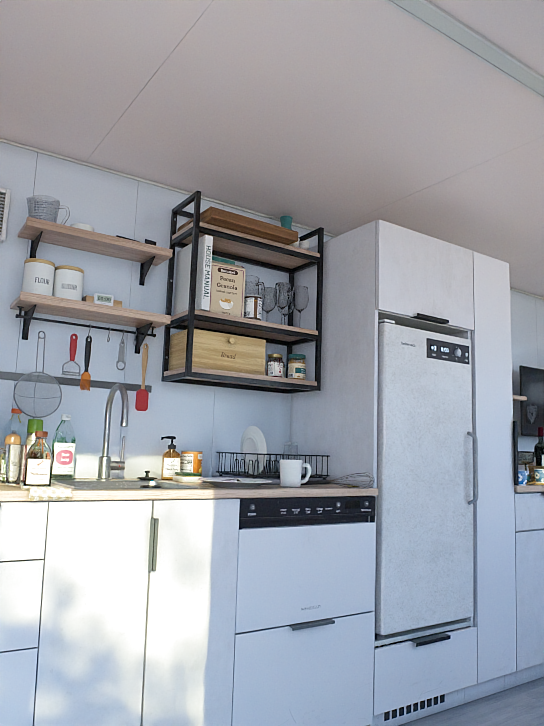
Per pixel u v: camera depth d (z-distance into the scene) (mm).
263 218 2797
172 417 2438
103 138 2142
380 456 2294
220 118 1990
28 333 2149
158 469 2382
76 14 1515
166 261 2492
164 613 1735
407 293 2453
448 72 1704
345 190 2511
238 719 1833
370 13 1483
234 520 1896
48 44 1634
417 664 2283
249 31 1564
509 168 2262
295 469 2123
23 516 1546
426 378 2455
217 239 2469
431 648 2333
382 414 2310
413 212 2713
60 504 1602
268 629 1931
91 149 2224
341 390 2484
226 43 1615
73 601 1595
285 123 2009
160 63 1708
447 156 2191
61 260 2245
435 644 2348
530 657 2685
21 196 2184
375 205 2652
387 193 2525
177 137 2122
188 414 2480
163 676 1713
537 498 2827
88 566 1627
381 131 2037
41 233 2095
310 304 2730
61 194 2269
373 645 2168
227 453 2565
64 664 1565
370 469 2292
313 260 2637
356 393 2405
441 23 1496
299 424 2703
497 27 1511
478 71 1693
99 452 2255
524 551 2731
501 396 2743
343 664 2083
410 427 2374
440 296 2569
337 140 2108
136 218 2435
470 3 1433
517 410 3772
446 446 2484
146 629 1707
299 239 2645
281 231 2463
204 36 1589
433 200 2577
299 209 2725
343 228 2938
